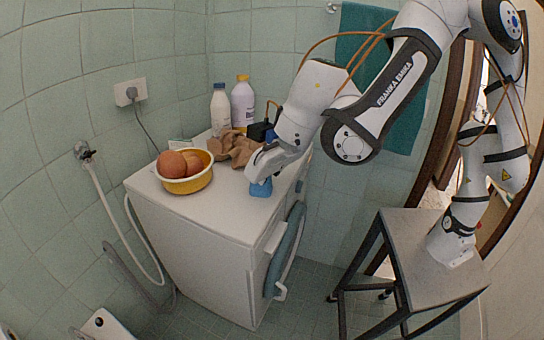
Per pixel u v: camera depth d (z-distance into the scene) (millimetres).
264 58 805
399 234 520
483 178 326
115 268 617
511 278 361
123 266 548
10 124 194
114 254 509
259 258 484
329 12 603
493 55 175
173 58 705
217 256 511
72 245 432
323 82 324
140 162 698
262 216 487
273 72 822
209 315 920
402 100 237
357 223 1005
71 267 416
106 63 448
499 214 755
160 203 509
